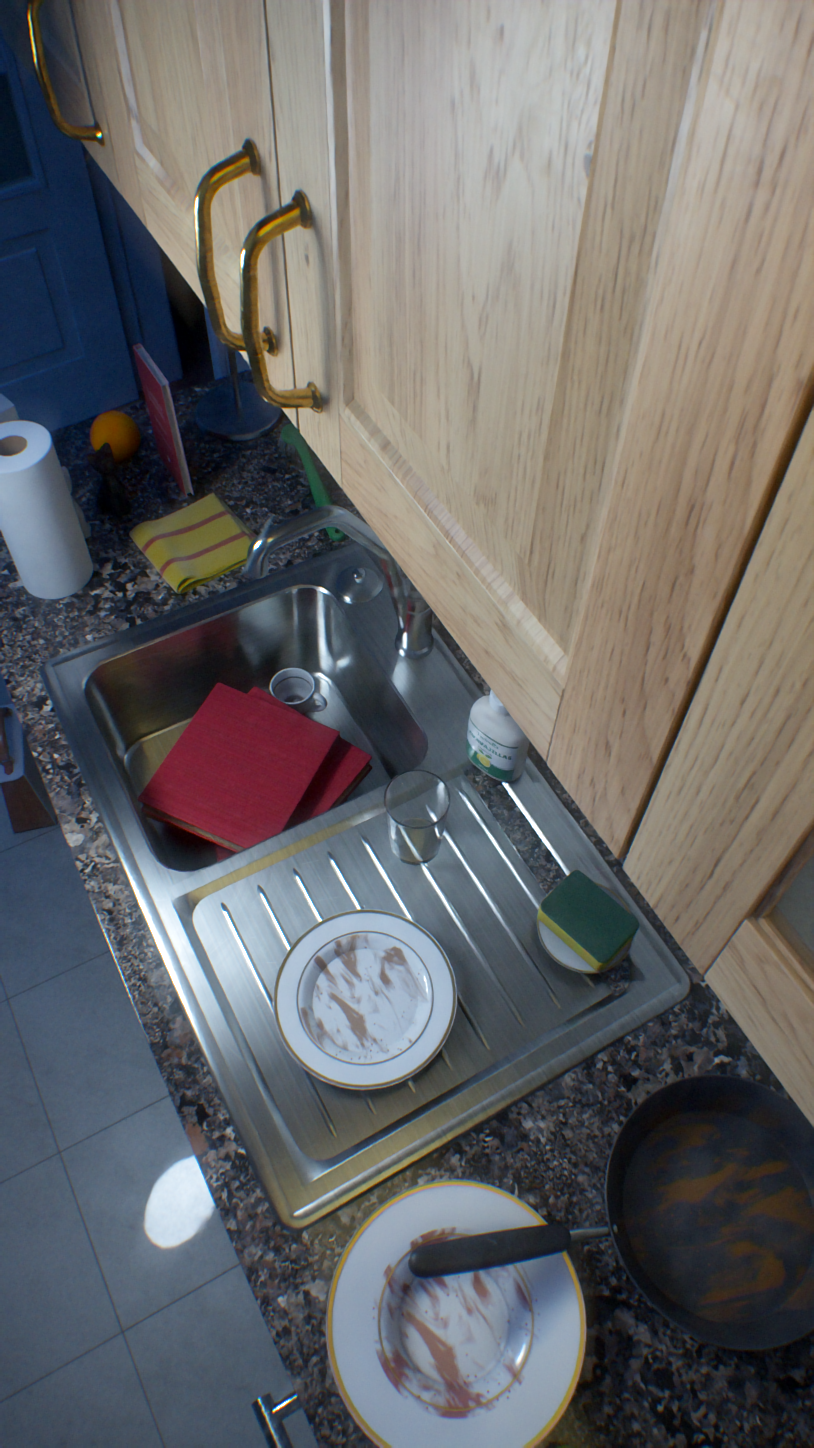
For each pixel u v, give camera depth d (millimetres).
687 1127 964
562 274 365
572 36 309
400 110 419
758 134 260
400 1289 862
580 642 463
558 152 339
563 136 333
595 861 1136
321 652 1465
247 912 1091
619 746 469
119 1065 1855
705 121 275
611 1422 821
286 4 470
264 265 642
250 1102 965
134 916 1078
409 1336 849
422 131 411
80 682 1259
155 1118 1801
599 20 296
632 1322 866
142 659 1314
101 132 884
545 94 332
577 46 309
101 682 1298
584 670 471
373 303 521
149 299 2845
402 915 1096
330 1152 947
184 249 795
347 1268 853
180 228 781
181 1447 1506
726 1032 1027
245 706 1337
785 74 245
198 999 1024
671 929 495
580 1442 811
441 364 480
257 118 557
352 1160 937
